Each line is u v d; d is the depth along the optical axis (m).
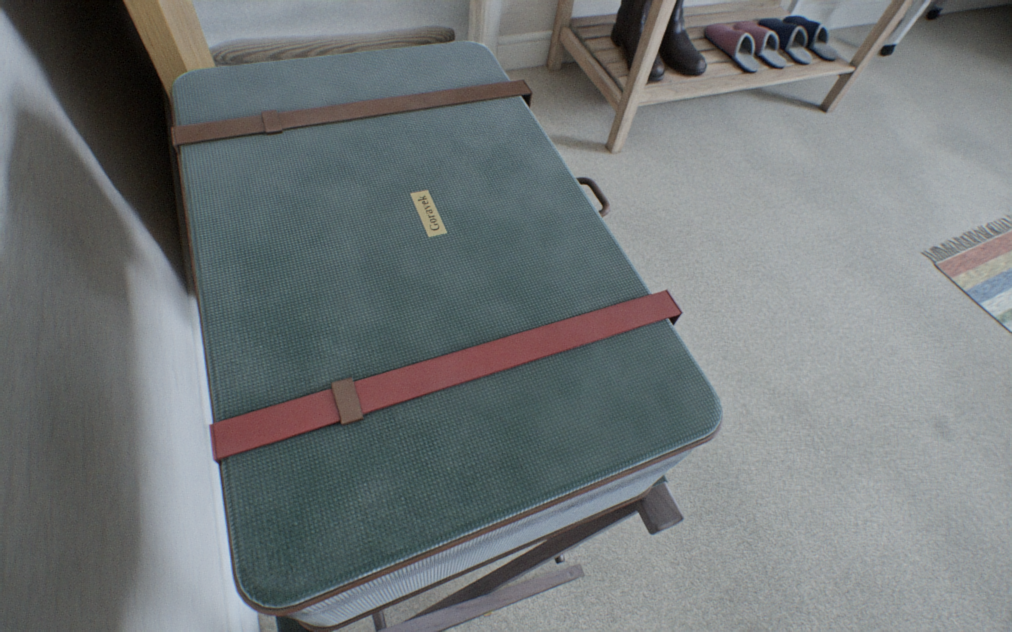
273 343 0.422
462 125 0.600
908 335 1.426
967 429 1.282
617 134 1.636
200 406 0.966
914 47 2.372
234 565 0.342
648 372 0.449
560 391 0.429
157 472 0.695
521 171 0.569
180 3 0.982
